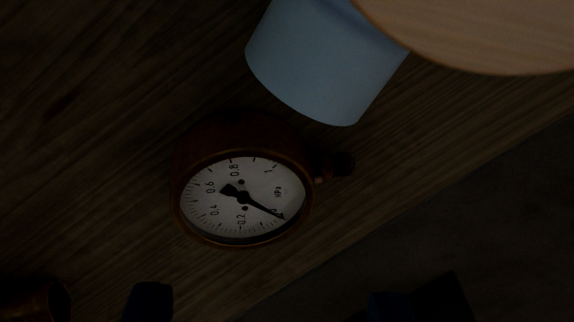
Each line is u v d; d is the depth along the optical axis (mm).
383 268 1661
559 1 95
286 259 332
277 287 348
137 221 298
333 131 276
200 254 320
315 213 311
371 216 318
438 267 1688
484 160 301
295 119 269
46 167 269
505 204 1546
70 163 269
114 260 314
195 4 227
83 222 294
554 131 1398
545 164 1467
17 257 303
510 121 286
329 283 1675
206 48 239
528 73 103
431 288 1715
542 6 95
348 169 270
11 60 233
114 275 322
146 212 295
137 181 281
